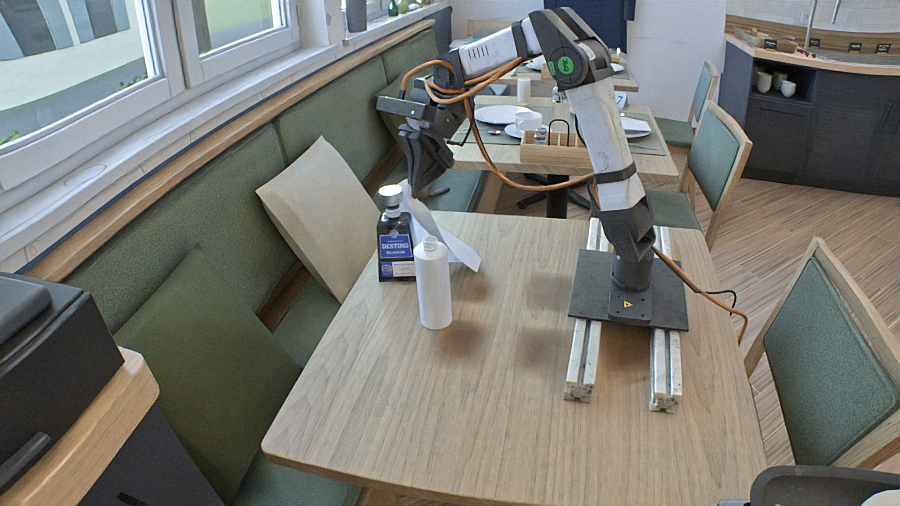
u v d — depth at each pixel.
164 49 1.065
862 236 2.334
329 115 1.655
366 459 0.623
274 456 0.630
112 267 0.812
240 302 1.016
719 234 2.434
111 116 0.935
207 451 0.814
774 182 2.961
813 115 2.598
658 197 1.824
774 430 1.377
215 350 0.899
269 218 1.336
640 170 1.336
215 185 1.128
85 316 0.368
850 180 2.730
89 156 0.909
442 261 0.769
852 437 0.593
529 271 0.960
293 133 1.454
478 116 1.710
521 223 1.114
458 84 0.837
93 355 0.376
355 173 1.869
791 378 0.808
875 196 2.763
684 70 3.311
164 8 1.029
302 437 0.655
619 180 0.726
